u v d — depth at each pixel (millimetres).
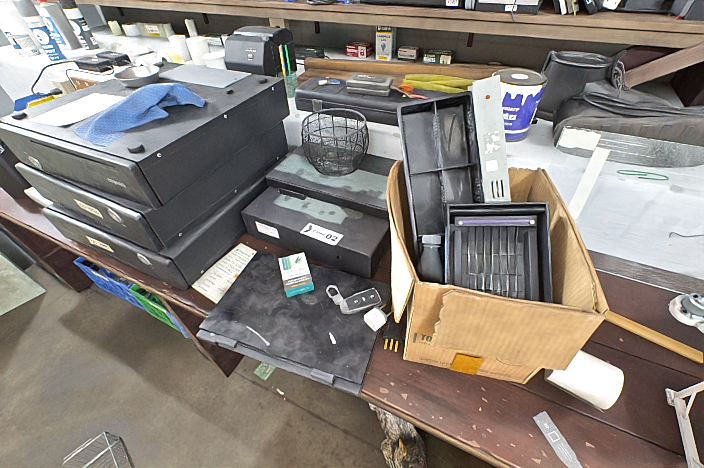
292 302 610
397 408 492
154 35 1540
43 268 1813
